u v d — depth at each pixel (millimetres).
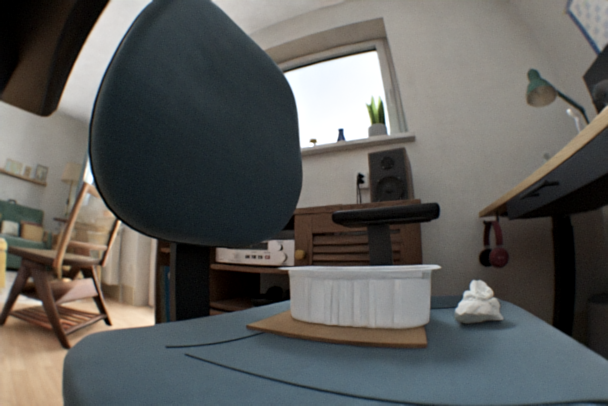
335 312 244
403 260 654
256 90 473
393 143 1203
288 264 848
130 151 222
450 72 1159
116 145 206
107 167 203
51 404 287
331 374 135
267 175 457
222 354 157
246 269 888
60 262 733
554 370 77
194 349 157
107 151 199
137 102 221
